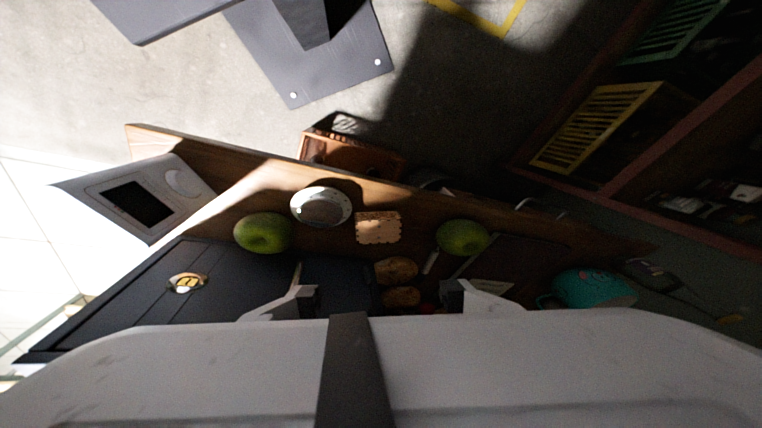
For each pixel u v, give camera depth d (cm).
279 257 35.5
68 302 143.6
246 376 6.1
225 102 90.0
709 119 55.8
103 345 7.5
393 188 32.9
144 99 86.4
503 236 39.3
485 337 7.2
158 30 19.9
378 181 32.4
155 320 22.2
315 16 56.4
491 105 102.1
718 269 73.0
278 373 6.1
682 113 85.5
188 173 26.2
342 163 111.0
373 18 77.9
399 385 5.6
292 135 100.9
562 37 88.5
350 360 5.8
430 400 5.2
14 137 89.7
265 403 5.3
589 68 87.2
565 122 96.5
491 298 10.7
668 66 74.4
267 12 74.1
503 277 47.8
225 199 31.0
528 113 106.4
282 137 101.0
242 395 5.5
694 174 67.2
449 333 7.4
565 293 47.8
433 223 38.3
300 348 7.0
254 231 27.7
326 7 74.9
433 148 112.4
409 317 8.5
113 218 17.8
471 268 44.4
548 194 133.4
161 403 5.4
